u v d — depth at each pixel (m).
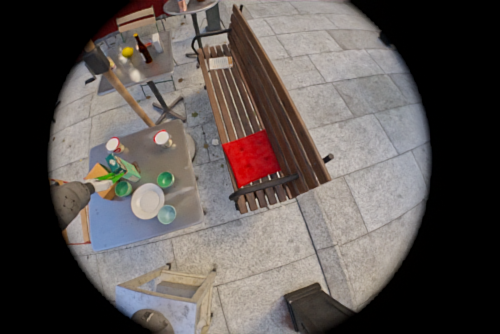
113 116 1.887
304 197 1.440
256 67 1.144
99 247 0.703
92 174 0.778
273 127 1.070
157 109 1.897
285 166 1.014
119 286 0.694
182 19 2.643
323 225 1.319
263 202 1.051
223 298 1.213
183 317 0.651
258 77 1.173
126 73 1.127
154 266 1.303
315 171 0.781
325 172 0.728
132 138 0.918
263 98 1.129
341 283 1.157
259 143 1.166
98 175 0.775
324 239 1.294
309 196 1.419
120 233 0.730
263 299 1.204
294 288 1.226
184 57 2.228
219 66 1.500
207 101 1.918
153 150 0.886
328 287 1.205
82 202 0.469
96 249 0.700
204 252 1.345
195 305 0.672
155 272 1.035
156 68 1.128
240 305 1.191
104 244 0.709
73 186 0.456
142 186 0.793
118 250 1.346
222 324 1.136
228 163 1.147
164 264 1.310
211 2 1.493
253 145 1.143
